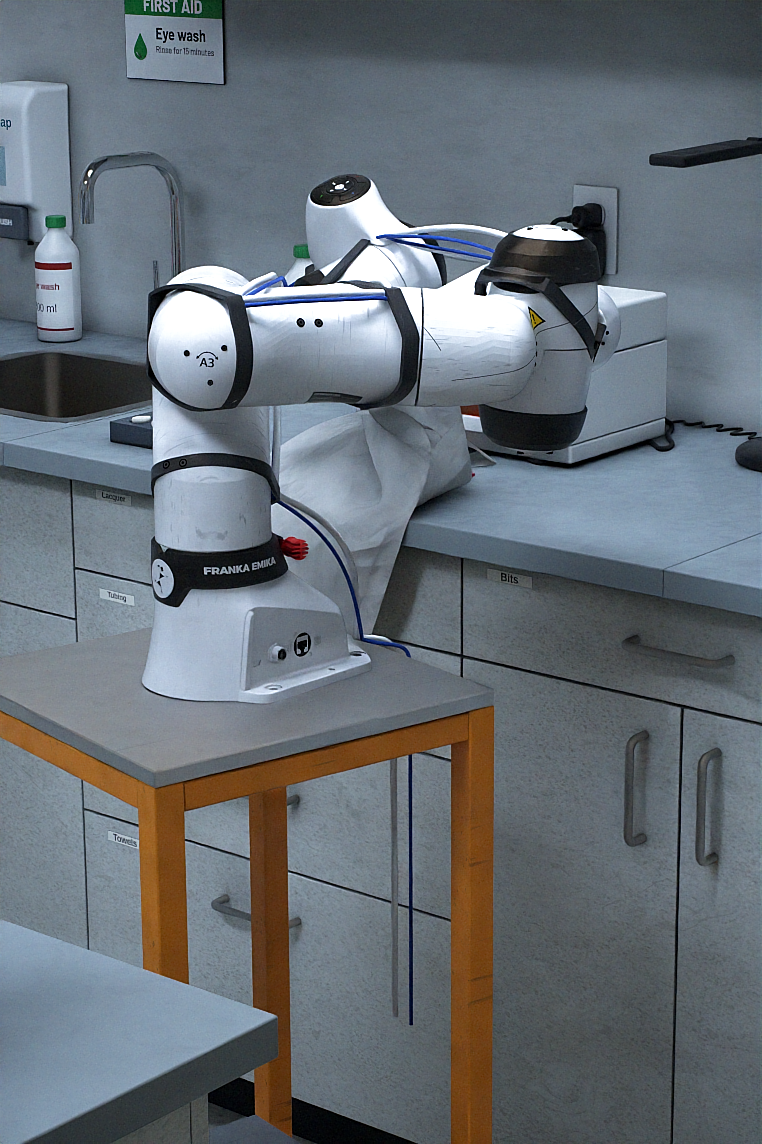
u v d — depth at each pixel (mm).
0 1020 1867
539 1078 3164
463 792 2575
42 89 4118
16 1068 1795
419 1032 3271
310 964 3365
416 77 3732
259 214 3968
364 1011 3323
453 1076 2666
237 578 2512
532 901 3113
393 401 2487
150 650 2572
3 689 2566
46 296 4119
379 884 3262
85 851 3595
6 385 4010
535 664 3037
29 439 3478
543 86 3601
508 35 3620
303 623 2570
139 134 4088
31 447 3433
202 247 4055
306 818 3316
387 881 3252
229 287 2441
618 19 3504
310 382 2463
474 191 3710
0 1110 1736
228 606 2515
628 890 3021
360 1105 3362
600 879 3043
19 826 3665
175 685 2535
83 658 2662
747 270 3461
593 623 2973
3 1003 1895
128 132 4101
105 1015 1874
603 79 3538
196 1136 1859
